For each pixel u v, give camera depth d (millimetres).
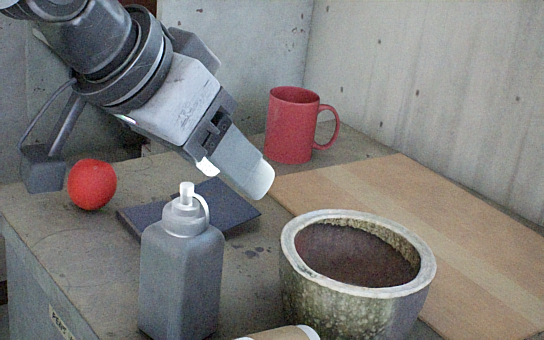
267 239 869
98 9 408
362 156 1145
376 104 1209
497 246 915
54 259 775
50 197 898
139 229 829
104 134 1788
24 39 1640
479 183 1069
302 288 654
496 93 1019
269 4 1219
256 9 1205
